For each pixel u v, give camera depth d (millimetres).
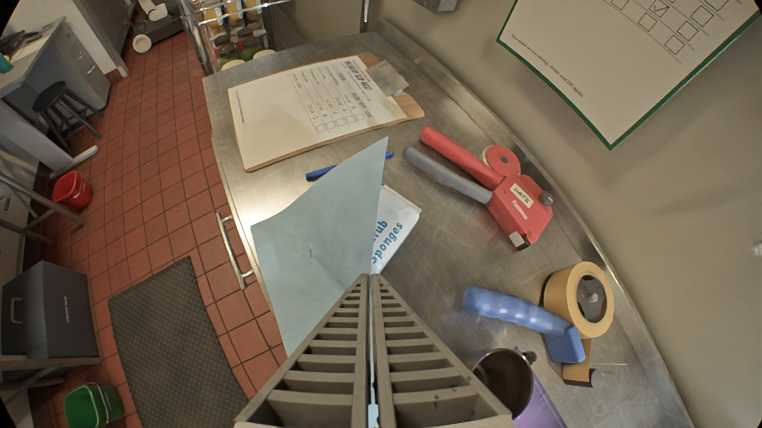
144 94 1501
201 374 861
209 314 992
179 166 1282
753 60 92
